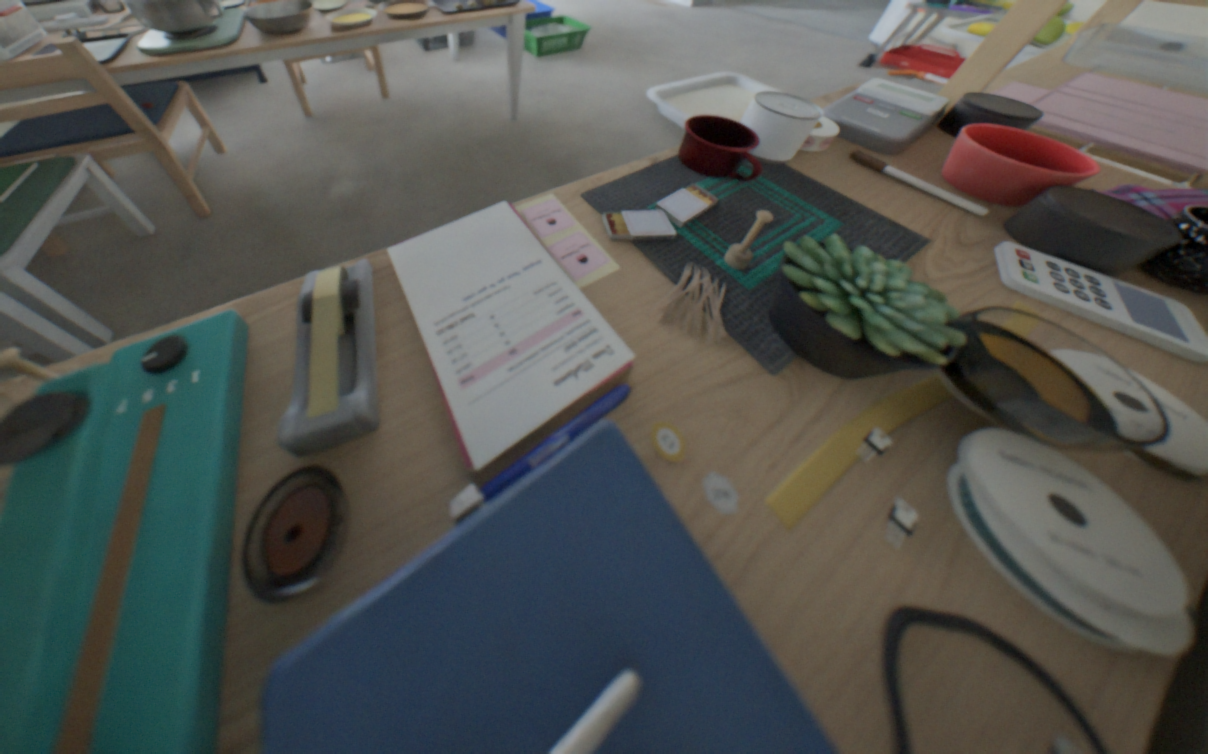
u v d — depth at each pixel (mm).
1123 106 679
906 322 274
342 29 1243
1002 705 193
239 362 317
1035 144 499
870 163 550
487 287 384
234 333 324
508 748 154
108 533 221
